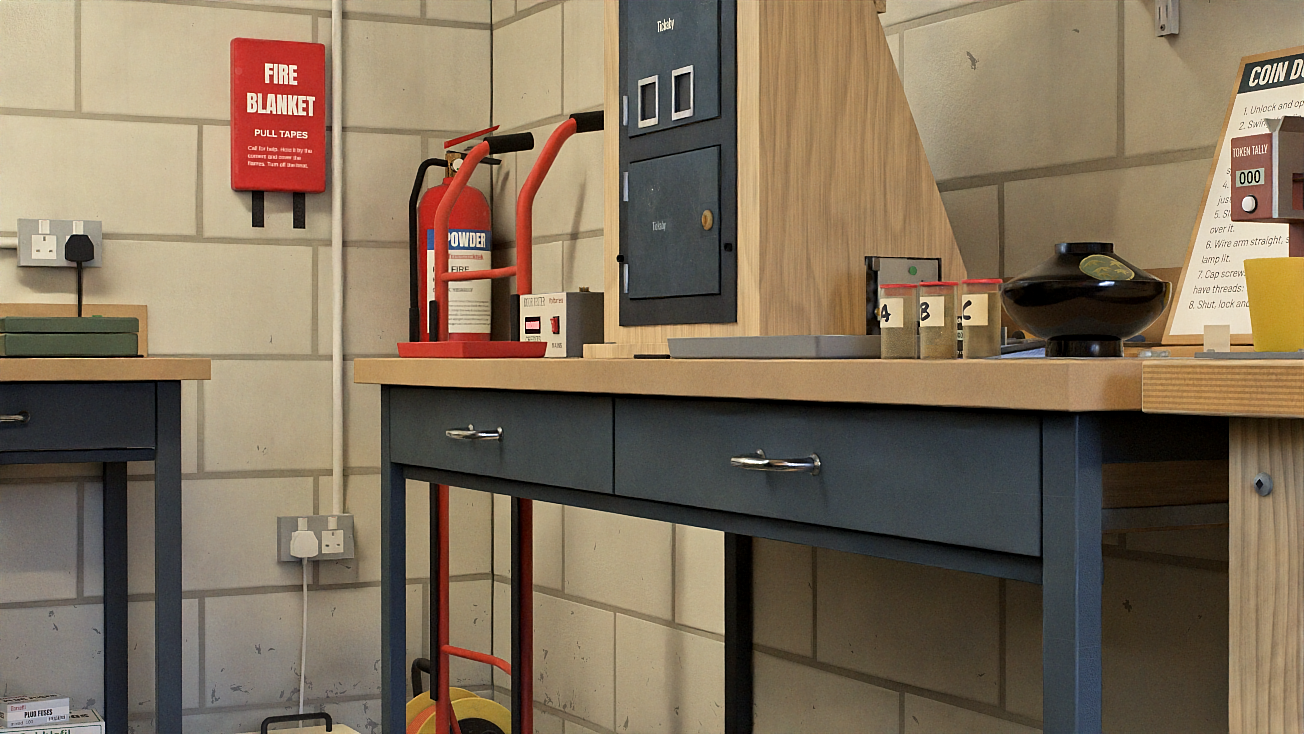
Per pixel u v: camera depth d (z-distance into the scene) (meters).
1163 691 2.172
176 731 3.201
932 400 1.498
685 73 2.276
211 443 3.687
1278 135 1.566
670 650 3.246
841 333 2.184
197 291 3.674
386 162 3.844
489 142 3.406
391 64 3.849
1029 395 1.390
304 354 3.772
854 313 2.192
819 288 2.171
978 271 2.478
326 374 3.791
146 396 3.176
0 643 3.515
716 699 3.104
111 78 3.599
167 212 3.648
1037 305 1.440
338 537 3.761
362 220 3.822
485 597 3.945
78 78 3.574
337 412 3.779
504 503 3.895
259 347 3.730
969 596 2.496
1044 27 2.356
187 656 3.670
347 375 3.810
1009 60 2.417
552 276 3.679
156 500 3.193
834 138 2.179
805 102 2.161
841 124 2.183
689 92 2.274
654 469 1.990
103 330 3.281
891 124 2.214
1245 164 1.598
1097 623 1.401
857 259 2.194
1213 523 1.527
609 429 2.085
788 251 2.152
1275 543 1.259
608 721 3.466
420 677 3.705
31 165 3.535
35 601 3.544
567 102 3.611
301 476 3.770
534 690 3.761
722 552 3.085
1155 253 2.181
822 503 1.699
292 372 3.759
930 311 1.614
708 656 3.127
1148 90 2.189
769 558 2.953
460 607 3.921
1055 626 1.412
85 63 3.577
